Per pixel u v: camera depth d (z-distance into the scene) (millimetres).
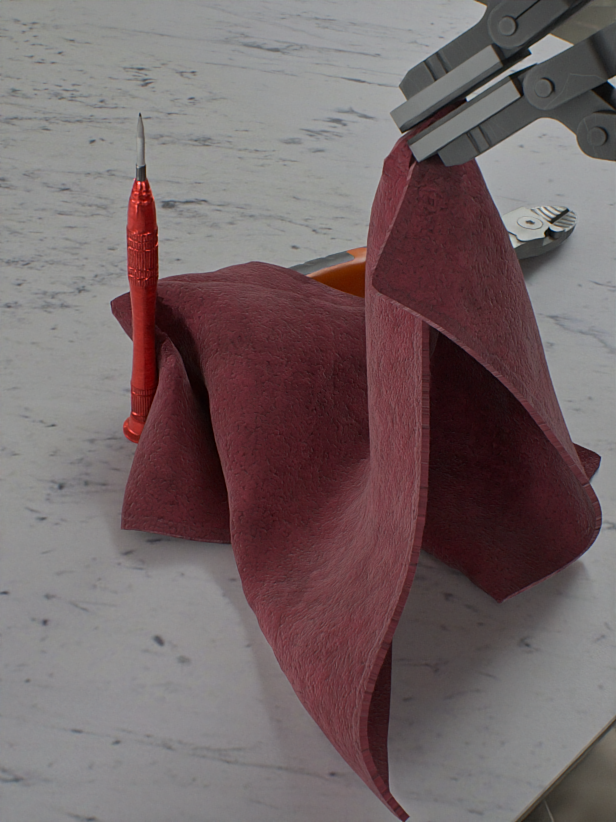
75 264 606
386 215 438
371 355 453
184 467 497
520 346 440
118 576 484
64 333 573
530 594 487
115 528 499
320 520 492
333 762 435
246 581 476
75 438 530
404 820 407
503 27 396
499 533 497
